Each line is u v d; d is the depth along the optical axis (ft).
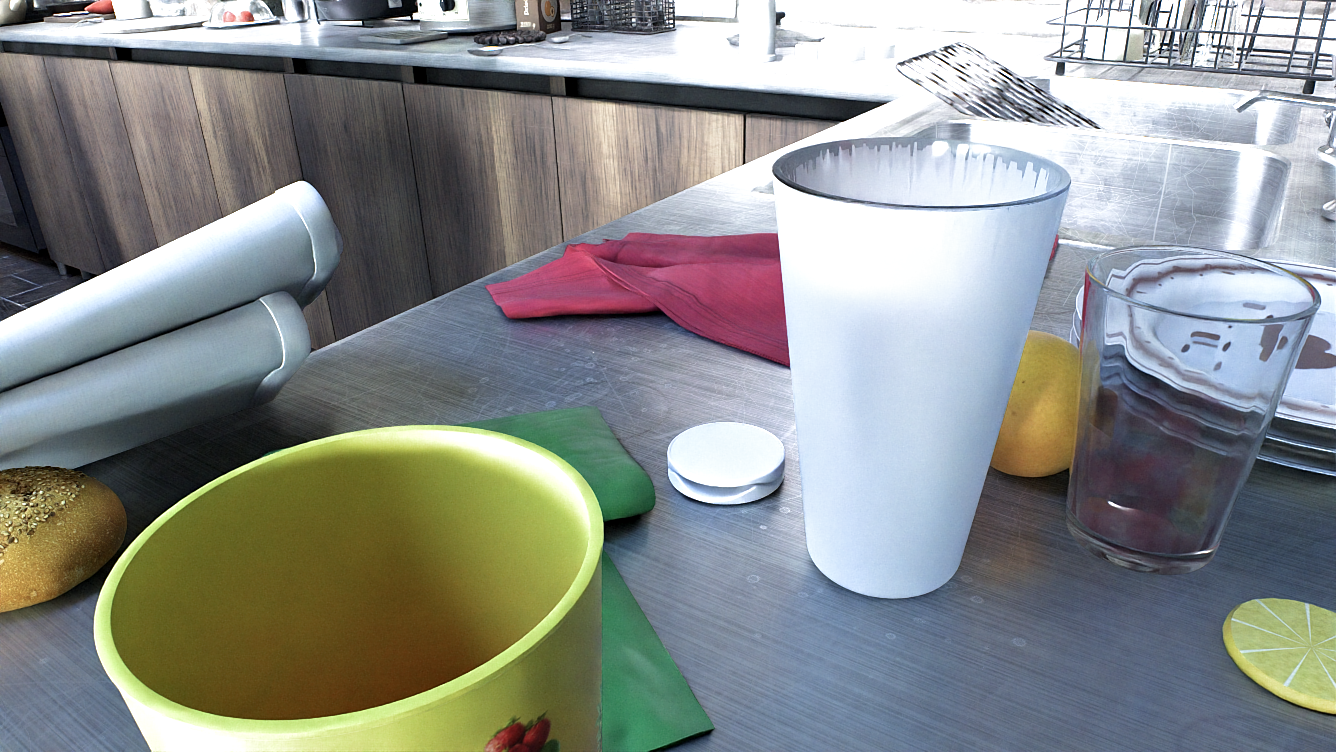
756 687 0.949
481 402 1.531
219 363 1.257
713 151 5.094
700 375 1.600
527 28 6.507
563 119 5.592
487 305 1.919
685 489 1.258
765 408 1.487
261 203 1.293
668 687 0.942
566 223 5.910
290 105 7.026
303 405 1.538
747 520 1.213
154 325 1.212
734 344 1.692
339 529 0.622
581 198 5.758
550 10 6.596
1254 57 4.896
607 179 5.584
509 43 6.187
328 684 0.651
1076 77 4.338
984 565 1.115
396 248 6.975
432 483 0.625
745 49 5.018
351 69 6.742
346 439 0.603
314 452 0.596
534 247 6.155
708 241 2.124
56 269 11.414
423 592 0.660
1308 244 2.120
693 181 5.245
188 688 0.531
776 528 1.196
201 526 0.547
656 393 1.544
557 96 5.571
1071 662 0.965
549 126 5.676
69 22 9.699
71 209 9.896
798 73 4.646
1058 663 0.964
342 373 1.645
